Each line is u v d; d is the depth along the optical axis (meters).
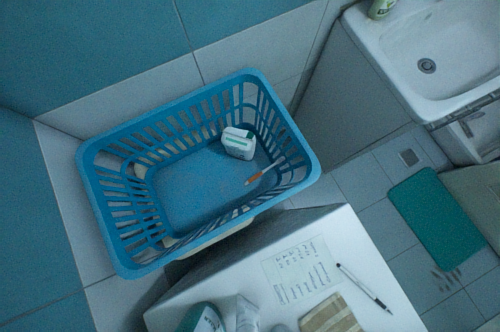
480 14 0.696
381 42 0.637
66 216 0.412
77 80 0.419
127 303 0.452
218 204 0.699
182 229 0.681
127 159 0.600
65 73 0.396
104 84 0.456
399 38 0.674
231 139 0.599
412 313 0.414
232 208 0.696
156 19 0.385
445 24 0.723
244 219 0.451
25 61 0.347
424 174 1.330
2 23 0.293
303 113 1.110
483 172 1.072
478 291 1.185
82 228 0.435
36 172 0.396
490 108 1.362
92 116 0.521
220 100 0.579
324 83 0.818
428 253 1.231
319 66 0.797
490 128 1.331
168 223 0.678
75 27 0.338
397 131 0.607
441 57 0.717
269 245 0.445
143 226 0.561
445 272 1.207
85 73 0.414
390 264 1.217
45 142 0.452
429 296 1.179
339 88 0.751
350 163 1.354
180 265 0.784
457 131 1.243
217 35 0.479
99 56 0.397
